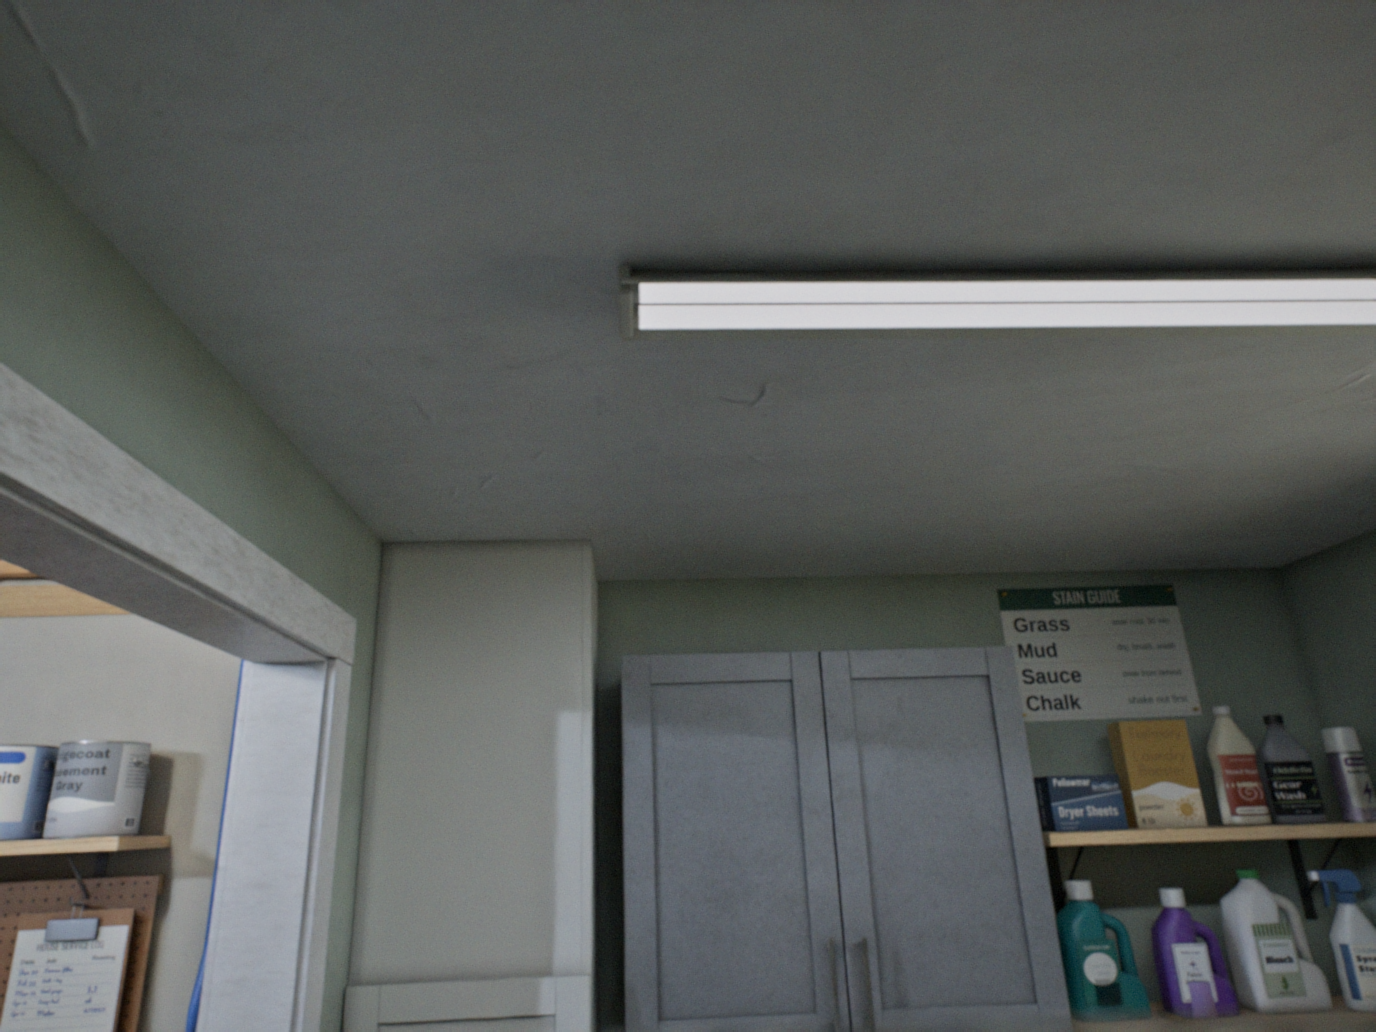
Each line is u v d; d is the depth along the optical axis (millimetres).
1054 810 1972
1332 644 2202
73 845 1820
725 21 695
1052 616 2301
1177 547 2162
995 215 933
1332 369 1296
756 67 739
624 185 869
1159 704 2241
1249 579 2361
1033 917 1779
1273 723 2090
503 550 1917
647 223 925
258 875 1433
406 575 1889
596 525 1853
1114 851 2124
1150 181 892
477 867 1713
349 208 888
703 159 839
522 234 935
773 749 1866
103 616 2187
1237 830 1900
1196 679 2268
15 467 750
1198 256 1017
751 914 1762
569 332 1124
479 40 705
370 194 869
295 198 872
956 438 1485
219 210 885
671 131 803
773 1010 1710
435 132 795
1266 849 2143
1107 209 931
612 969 1992
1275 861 2135
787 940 1751
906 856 1811
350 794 1671
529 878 1711
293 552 1407
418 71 731
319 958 1450
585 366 1208
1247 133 833
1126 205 926
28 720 2102
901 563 2216
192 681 2147
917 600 2299
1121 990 1864
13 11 669
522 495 1670
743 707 1891
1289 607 2342
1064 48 732
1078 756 2191
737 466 1570
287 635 1369
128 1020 1892
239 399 1223
